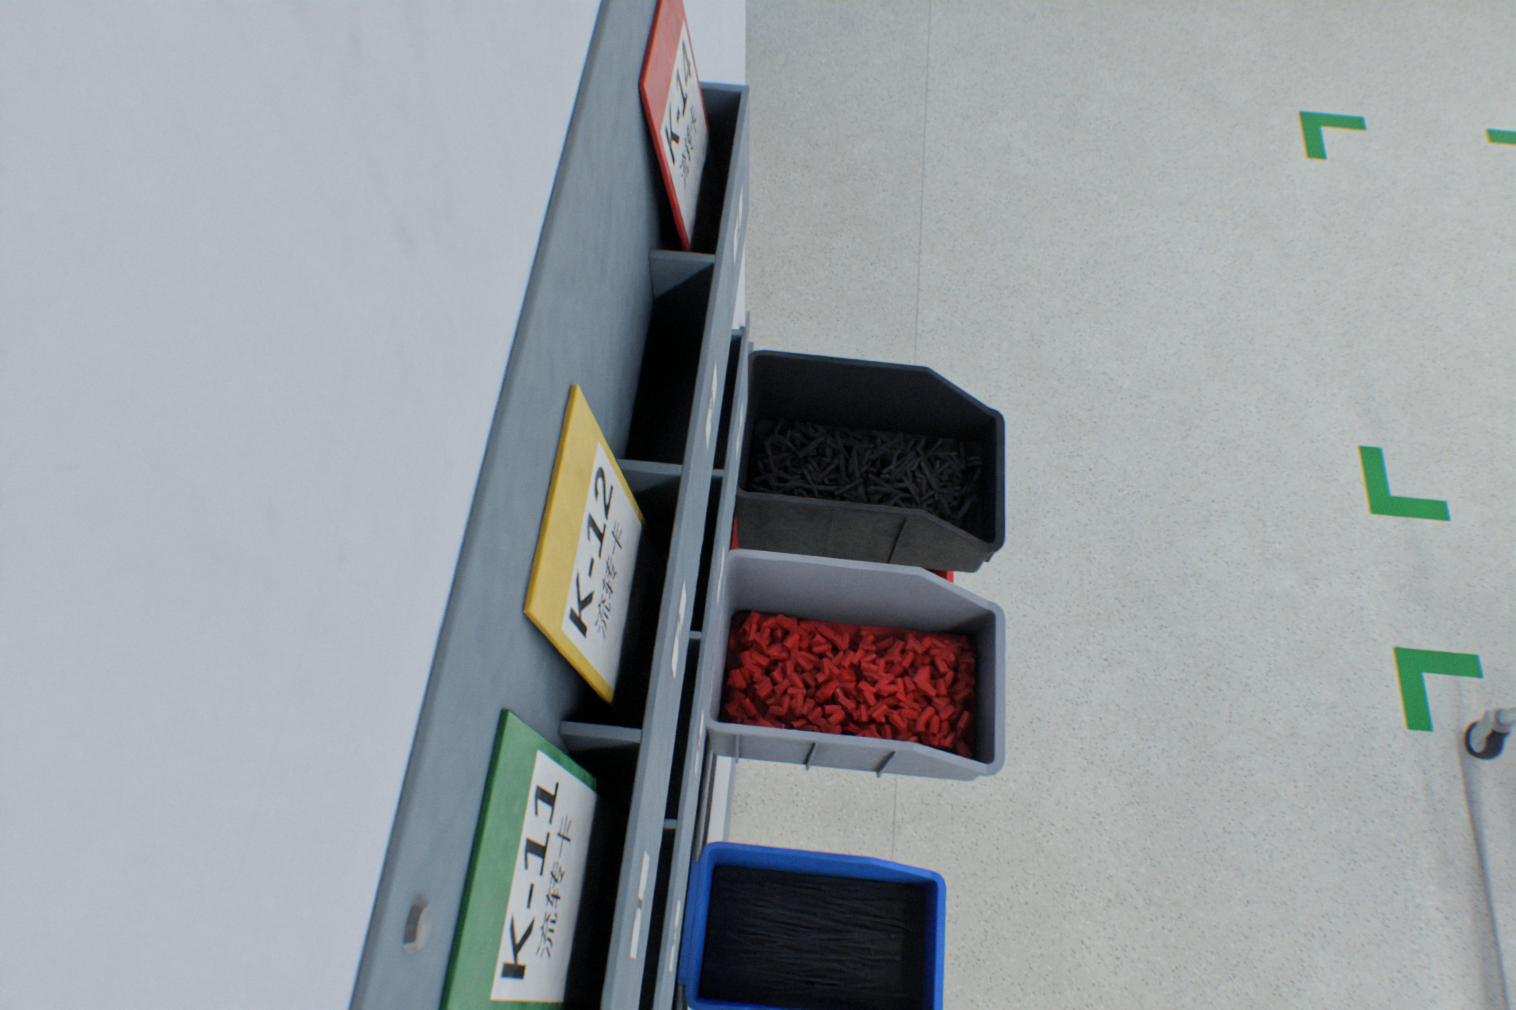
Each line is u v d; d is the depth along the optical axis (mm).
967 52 2625
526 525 229
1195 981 1682
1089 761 1837
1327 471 2112
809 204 2387
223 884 118
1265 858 1771
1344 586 2000
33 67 78
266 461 119
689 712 519
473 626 197
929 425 935
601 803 294
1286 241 2379
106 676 94
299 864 137
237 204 108
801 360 865
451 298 175
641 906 298
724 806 1628
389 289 149
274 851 130
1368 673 1923
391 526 159
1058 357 2218
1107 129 2519
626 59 286
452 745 191
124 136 89
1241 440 2139
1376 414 2177
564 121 238
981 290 2291
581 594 269
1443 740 1870
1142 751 1848
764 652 852
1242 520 2057
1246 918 1727
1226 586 1993
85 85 83
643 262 349
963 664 857
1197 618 1963
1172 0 2736
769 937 976
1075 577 1993
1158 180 2450
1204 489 2086
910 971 974
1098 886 1744
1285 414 2170
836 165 2442
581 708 317
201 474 106
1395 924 1728
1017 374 2195
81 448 87
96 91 85
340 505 140
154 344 96
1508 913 1740
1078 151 2484
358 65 132
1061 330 2249
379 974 163
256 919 127
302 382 126
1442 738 1872
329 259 130
